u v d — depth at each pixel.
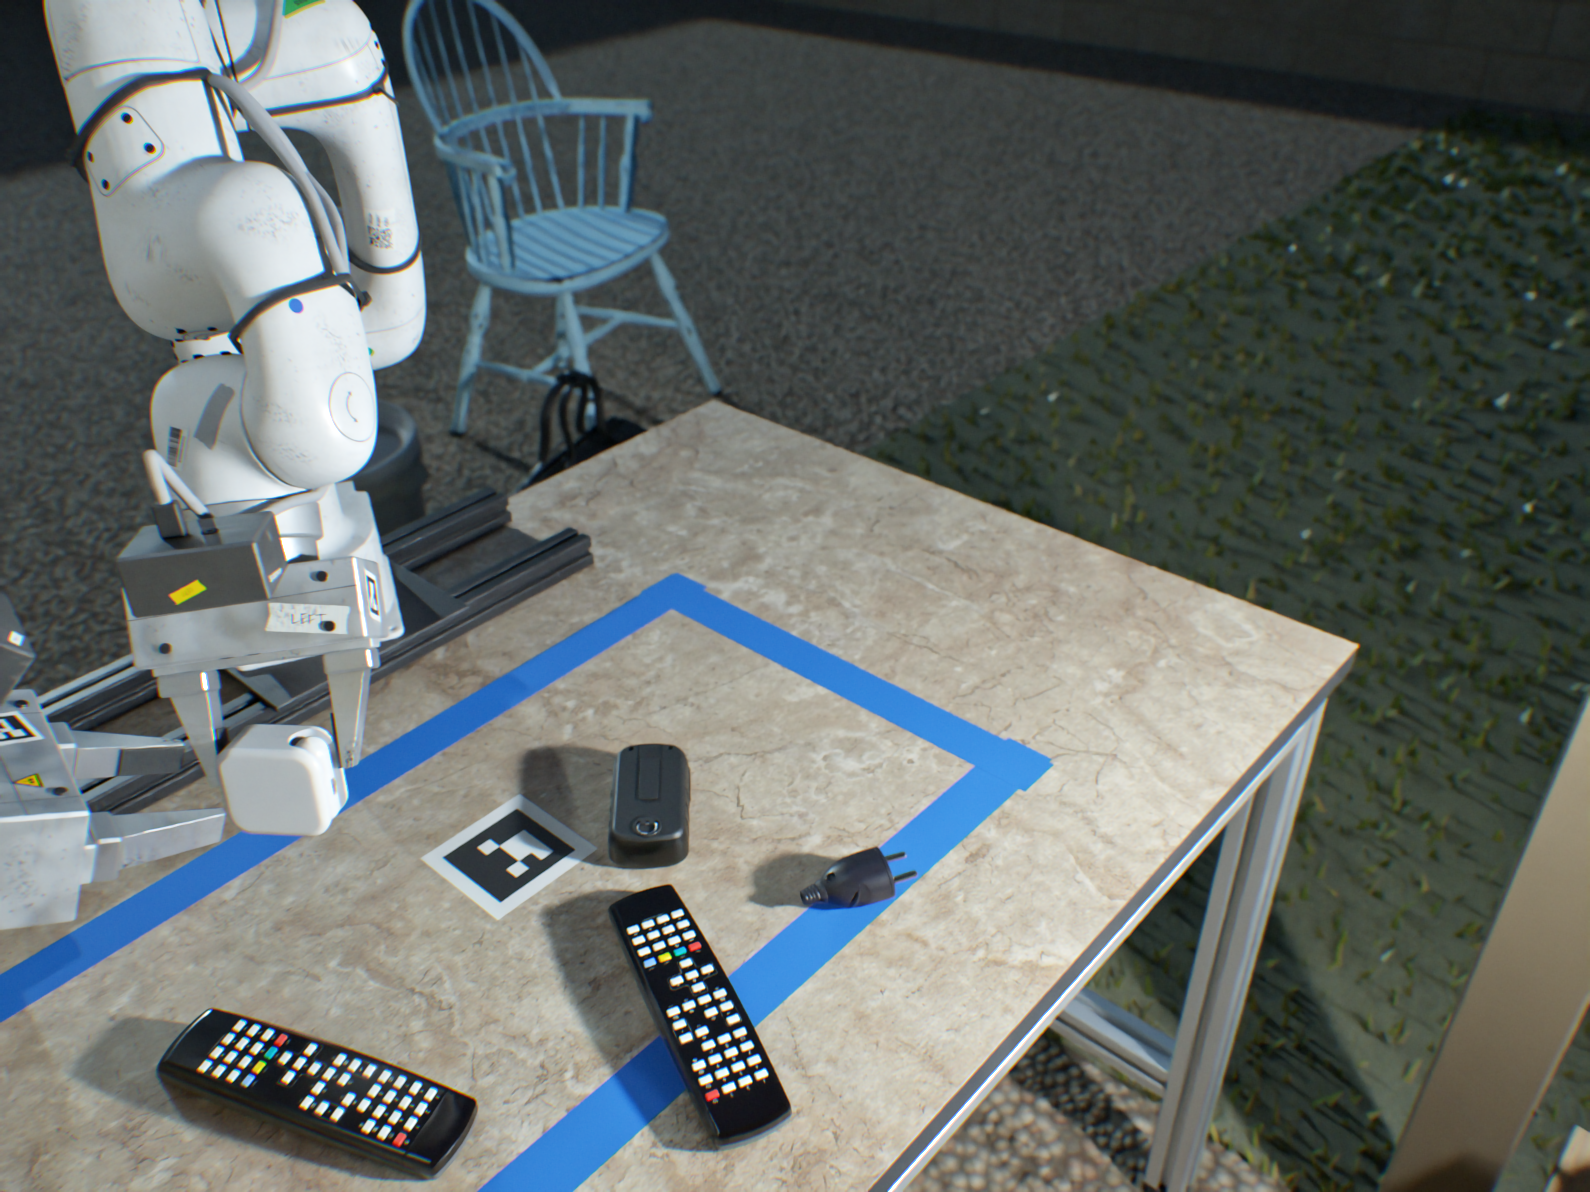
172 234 0.673
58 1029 0.788
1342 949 1.818
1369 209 4.398
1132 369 3.398
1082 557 1.193
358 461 0.713
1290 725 1.002
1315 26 5.829
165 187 0.678
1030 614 1.121
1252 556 2.650
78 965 0.829
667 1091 0.743
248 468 0.700
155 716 1.035
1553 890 1.070
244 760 0.716
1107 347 3.517
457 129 2.893
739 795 0.943
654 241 2.977
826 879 0.841
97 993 0.810
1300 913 1.873
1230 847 1.195
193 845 0.669
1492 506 2.789
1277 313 3.681
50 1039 0.783
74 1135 0.729
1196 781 0.944
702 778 0.959
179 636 0.705
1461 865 1.942
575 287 2.813
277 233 0.673
